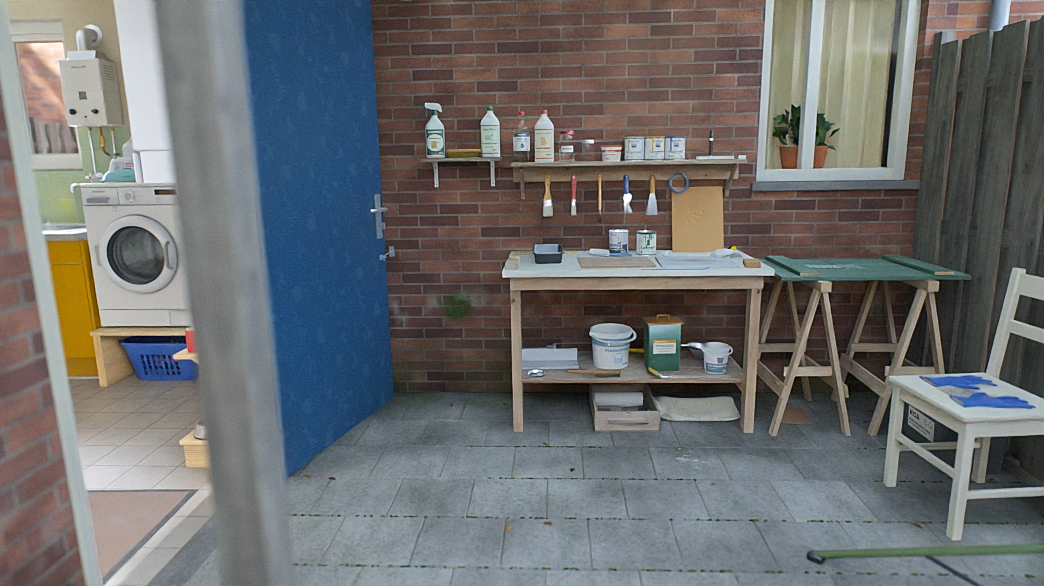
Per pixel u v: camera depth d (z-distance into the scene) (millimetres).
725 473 2722
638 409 3312
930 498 2503
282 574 1101
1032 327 2365
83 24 4123
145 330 3828
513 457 2905
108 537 2322
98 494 2623
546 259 3108
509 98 3373
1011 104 2672
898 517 2379
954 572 1846
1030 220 2569
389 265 3582
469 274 3571
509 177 3454
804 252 3458
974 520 2351
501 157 3419
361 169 3186
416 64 3362
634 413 3127
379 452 2970
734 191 3412
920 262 3099
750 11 3233
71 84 4033
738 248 3471
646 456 2886
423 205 3507
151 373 4024
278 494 1087
